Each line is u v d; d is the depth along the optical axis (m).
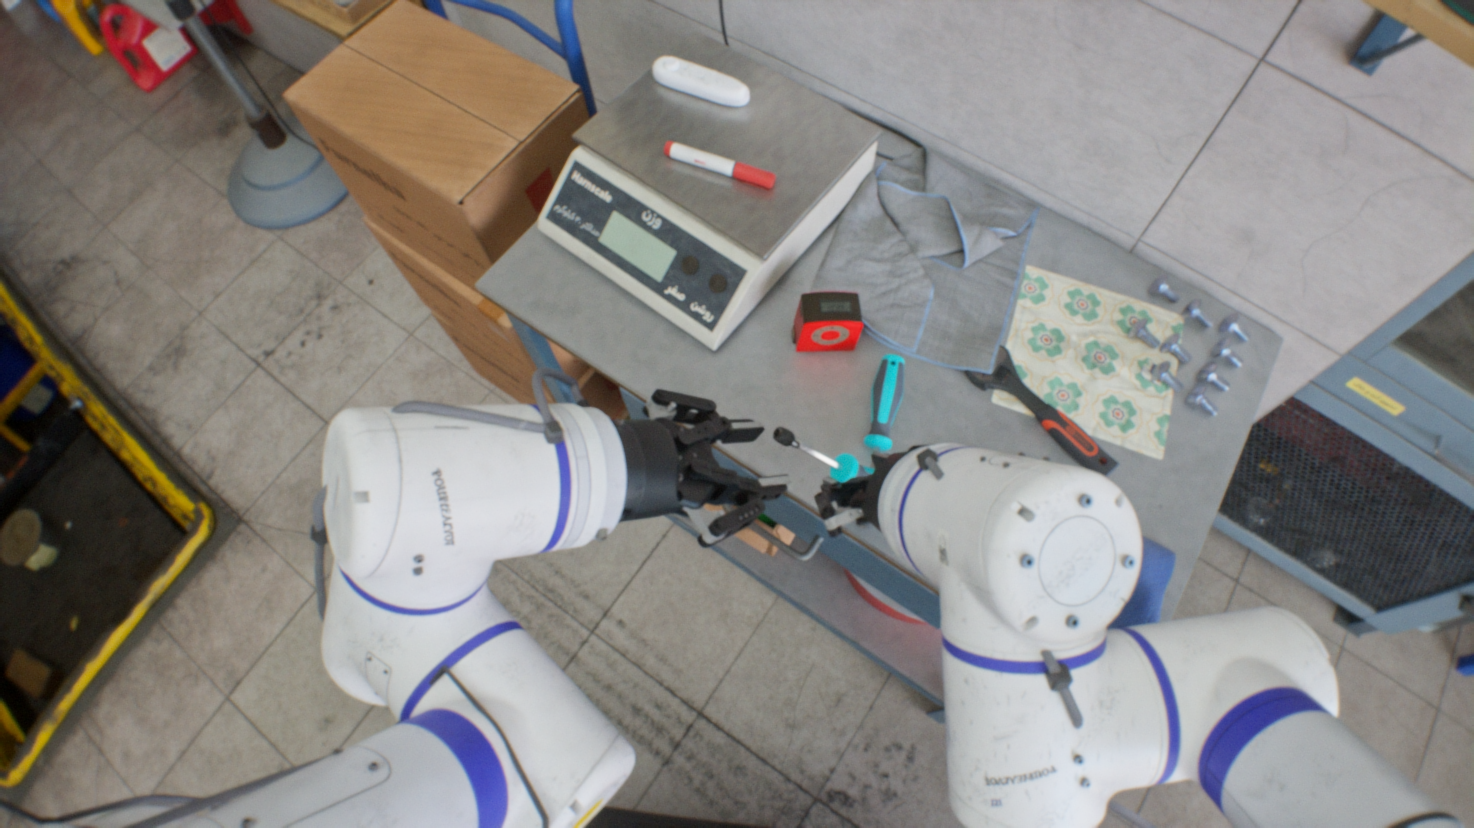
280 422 1.769
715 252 0.852
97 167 2.133
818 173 0.871
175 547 1.767
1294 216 0.769
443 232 1.064
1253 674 0.421
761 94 0.923
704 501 0.565
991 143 0.952
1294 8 0.612
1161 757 0.423
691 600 1.601
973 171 1.000
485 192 0.953
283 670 1.528
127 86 2.287
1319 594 1.601
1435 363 0.990
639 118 0.906
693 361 0.879
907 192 0.959
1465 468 1.027
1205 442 0.838
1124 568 0.411
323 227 2.014
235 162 2.076
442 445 0.424
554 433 0.462
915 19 0.872
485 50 1.037
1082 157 0.885
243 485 1.701
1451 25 0.409
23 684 1.561
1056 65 0.810
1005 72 0.857
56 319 1.898
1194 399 0.837
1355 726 1.478
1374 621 1.453
